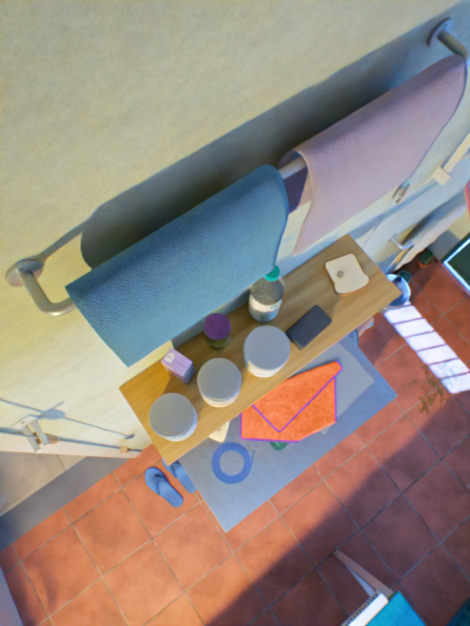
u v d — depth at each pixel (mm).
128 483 2350
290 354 1200
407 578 2232
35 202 450
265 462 1637
